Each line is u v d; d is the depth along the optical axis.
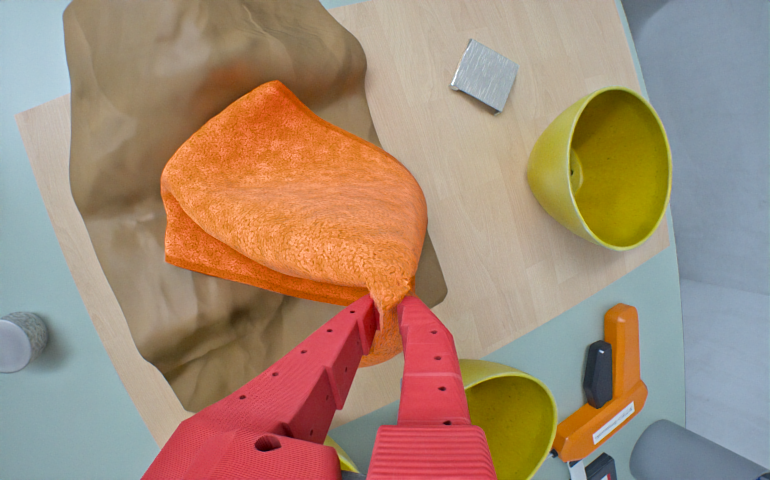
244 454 0.058
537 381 0.213
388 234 0.142
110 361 0.214
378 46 0.241
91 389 0.212
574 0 0.281
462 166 0.265
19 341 0.177
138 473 0.223
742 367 0.532
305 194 0.178
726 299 0.712
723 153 0.668
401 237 0.145
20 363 0.178
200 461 0.063
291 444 0.061
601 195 0.276
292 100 0.210
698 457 0.297
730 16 0.562
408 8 0.244
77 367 0.208
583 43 0.287
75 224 0.201
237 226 0.158
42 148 0.191
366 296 0.123
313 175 0.207
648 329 0.341
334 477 0.055
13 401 0.197
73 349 0.207
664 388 0.362
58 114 0.191
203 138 0.188
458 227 0.268
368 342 0.117
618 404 0.303
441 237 0.266
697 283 0.817
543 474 0.321
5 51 0.180
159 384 0.223
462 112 0.261
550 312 0.299
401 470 0.054
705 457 0.293
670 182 0.233
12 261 0.192
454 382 0.086
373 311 0.121
